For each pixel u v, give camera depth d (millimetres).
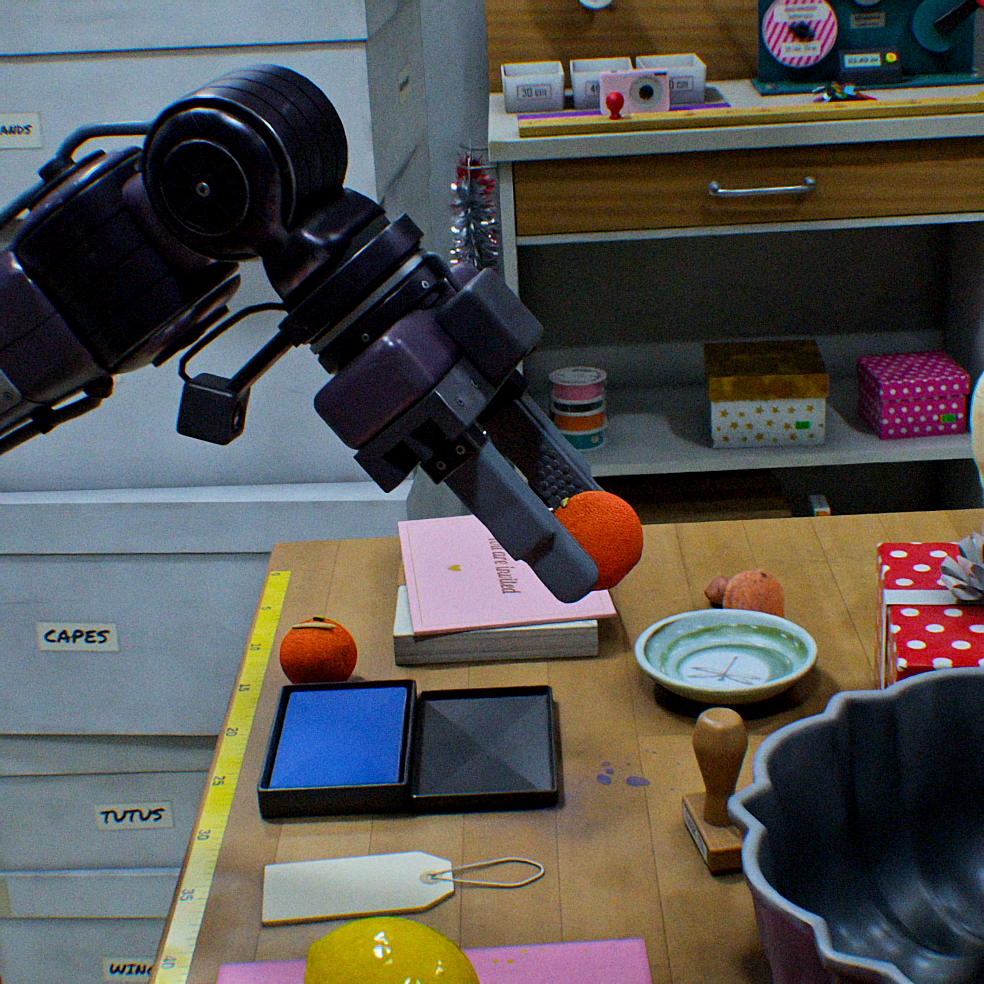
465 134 2881
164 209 726
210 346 1873
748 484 2835
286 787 888
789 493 3046
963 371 2675
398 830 872
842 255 2899
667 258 2903
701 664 994
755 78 2743
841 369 2967
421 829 871
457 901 815
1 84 1750
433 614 1039
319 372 1876
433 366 705
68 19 1718
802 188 2460
